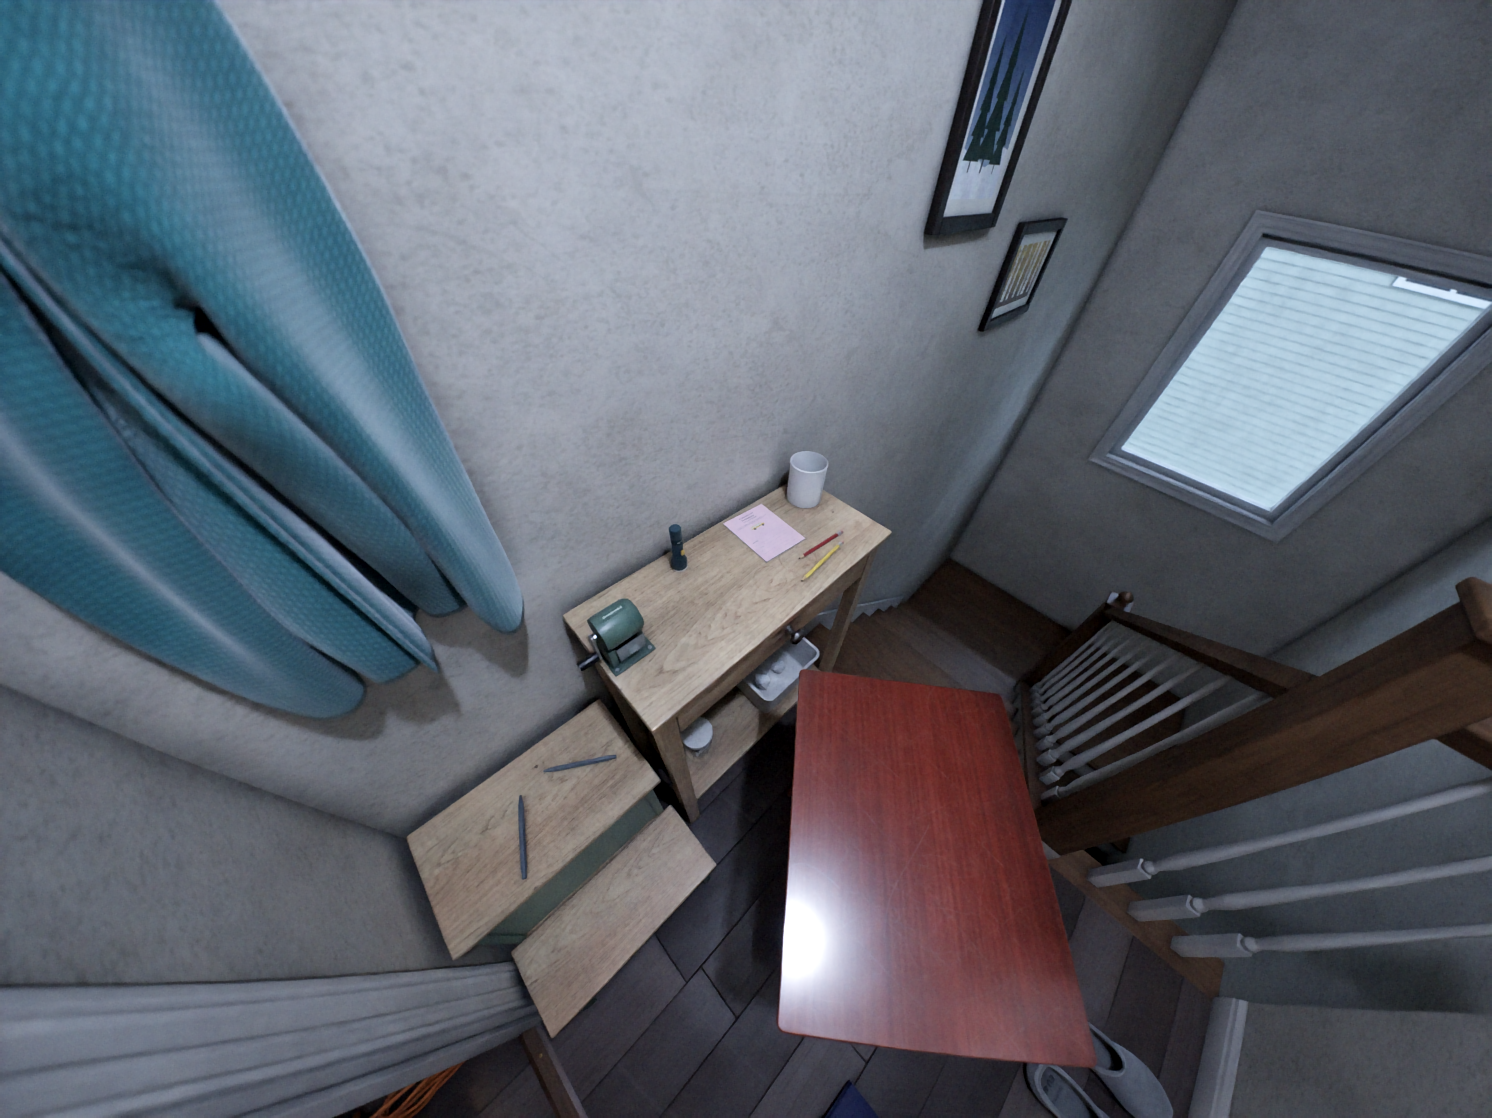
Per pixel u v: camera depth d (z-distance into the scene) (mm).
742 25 427
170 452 254
